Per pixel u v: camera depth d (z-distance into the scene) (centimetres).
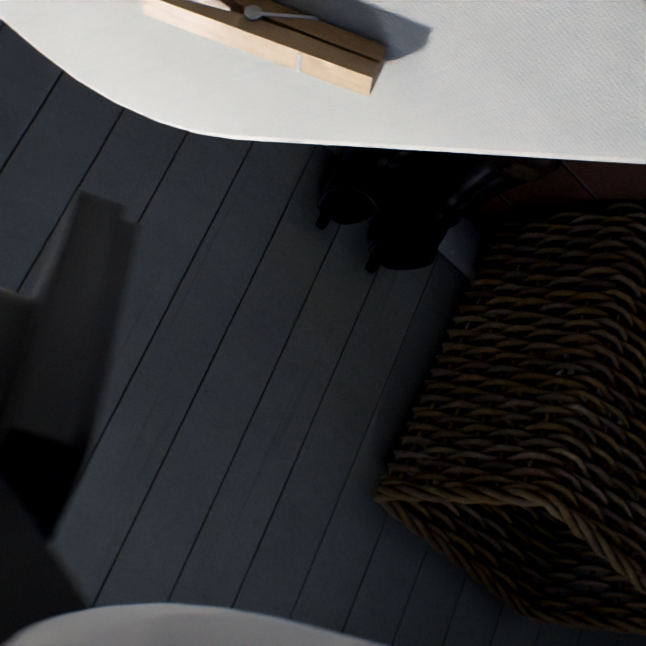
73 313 12.2
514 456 181.4
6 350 12.6
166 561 175.6
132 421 175.1
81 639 8.0
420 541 206.3
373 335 205.6
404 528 204.4
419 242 196.5
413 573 204.4
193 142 187.9
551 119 41.0
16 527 10.2
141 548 173.4
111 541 170.6
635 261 195.0
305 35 40.7
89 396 11.6
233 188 191.4
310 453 194.2
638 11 35.8
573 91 39.5
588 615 206.9
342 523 196.4
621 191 199.5
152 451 176.5
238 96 46.4
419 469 191.9
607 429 185.0
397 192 205.1
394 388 207.1
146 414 176.7
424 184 202.0
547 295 198.4
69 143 174.5
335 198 200.0
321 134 46.4
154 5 41.1
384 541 201.4
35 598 9.8
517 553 214.1
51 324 11.9
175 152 185.6
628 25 36.4
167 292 181.5
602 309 205.5
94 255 13.0
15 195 168.2
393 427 205.8
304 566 190.6
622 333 189.2
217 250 188.0
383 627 198.9
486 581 208.4
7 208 167.2
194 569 178.3
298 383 194.5
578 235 213.4
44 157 171.7
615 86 38.6
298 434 193.2
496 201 214.0
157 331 179.6
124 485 173.0
